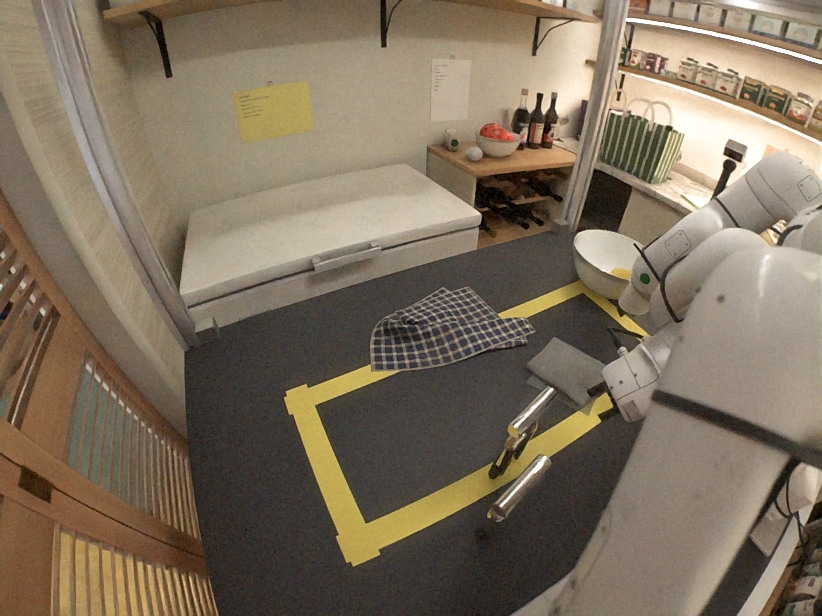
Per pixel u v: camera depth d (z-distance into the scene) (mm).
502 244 886
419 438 487
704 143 1386
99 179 348
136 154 837
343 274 1017
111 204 377
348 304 701
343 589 330
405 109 1389
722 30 884
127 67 776
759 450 72
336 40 1071
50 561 237
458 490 428
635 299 537
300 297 994
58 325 432
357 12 1026
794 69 825
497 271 795
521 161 1423
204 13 797
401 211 1110
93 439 442
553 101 1468
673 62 1329
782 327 76
